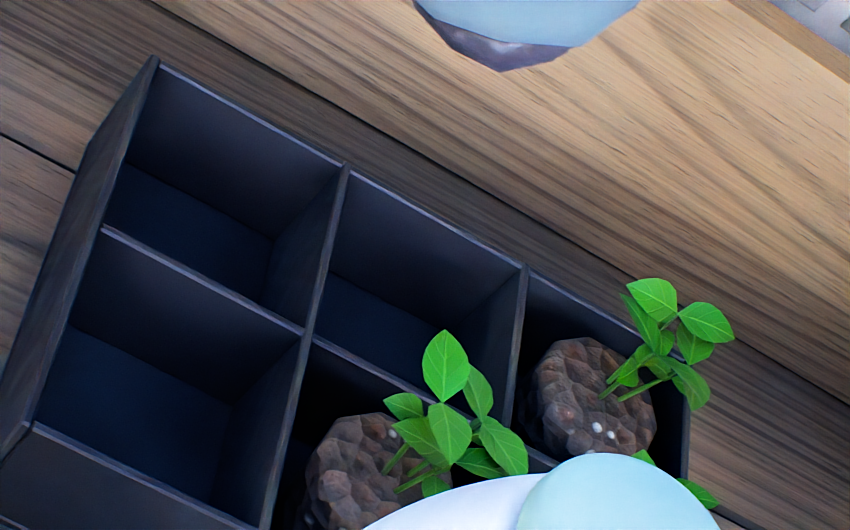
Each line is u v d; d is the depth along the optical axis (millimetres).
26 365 437
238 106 504
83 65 543
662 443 547
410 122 596
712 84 564
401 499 459
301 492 463
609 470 247
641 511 244
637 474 249
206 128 511
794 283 627
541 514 238
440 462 431
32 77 529
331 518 451
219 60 579
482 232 607
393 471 462
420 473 468
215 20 574
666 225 615
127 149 472
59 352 477
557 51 70
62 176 515
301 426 503
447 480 473
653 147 588
